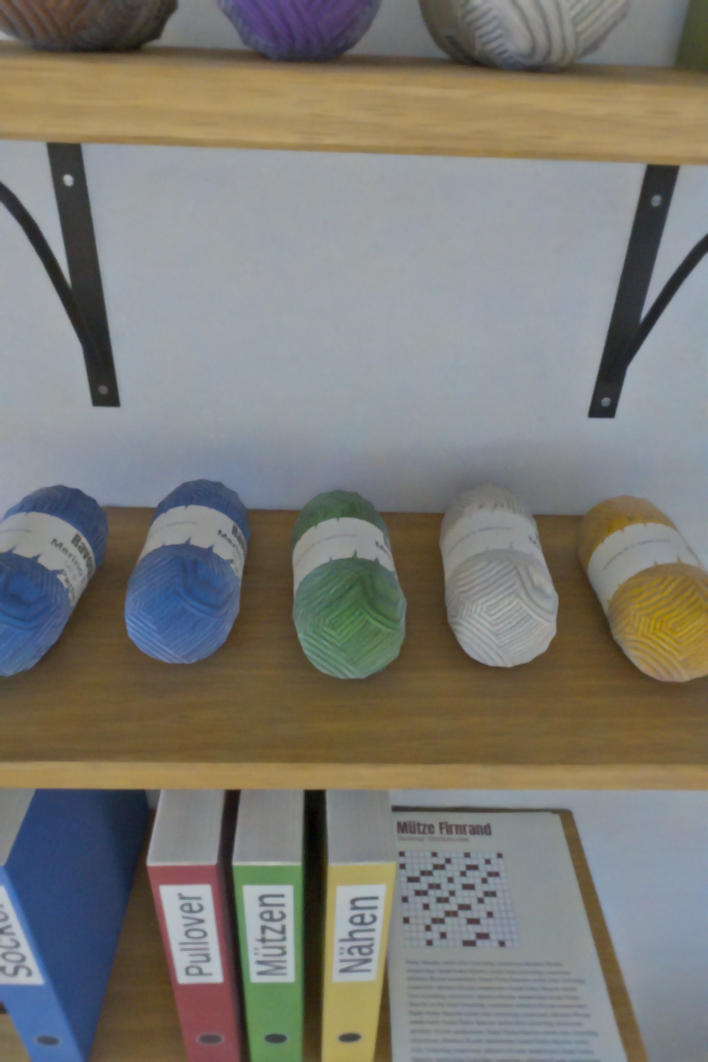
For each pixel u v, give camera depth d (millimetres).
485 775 417
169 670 468
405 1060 654
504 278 528
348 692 458
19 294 527
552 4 270
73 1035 608
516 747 427
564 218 506
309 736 428
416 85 228
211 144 237
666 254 521
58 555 471
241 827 495
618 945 1071
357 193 494
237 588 472
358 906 504
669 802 880
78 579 484
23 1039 609
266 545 585
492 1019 684
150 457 603
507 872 806
